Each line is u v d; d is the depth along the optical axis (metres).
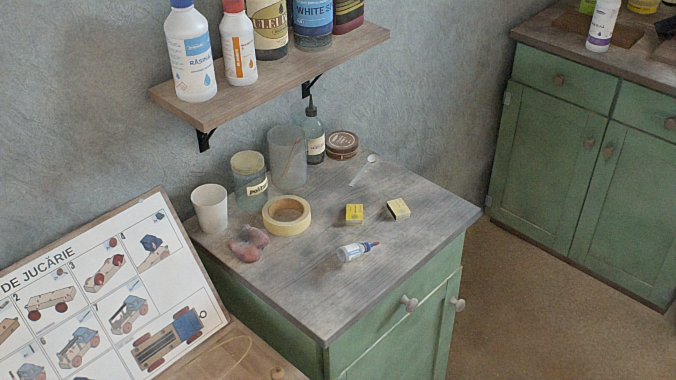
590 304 2.362
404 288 1.381
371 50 1.666
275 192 1.509
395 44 1.732
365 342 1.356
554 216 2.392
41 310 1.103
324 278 1.298
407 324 1.483
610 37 1.970
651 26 2.124
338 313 1.229
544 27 2.132
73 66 1.081
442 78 1.993
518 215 2.514
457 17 1.902
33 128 1.077
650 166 2.029
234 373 1.244
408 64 1.820
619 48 2.015
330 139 1.612
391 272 1.310
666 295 2.201
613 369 2.145
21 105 1.045
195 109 1.153
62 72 1.071
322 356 1.286
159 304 1.230
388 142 1.924
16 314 1.079
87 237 1.154
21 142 1.072
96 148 1.185
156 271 1.229
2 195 1.089
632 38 2.023
